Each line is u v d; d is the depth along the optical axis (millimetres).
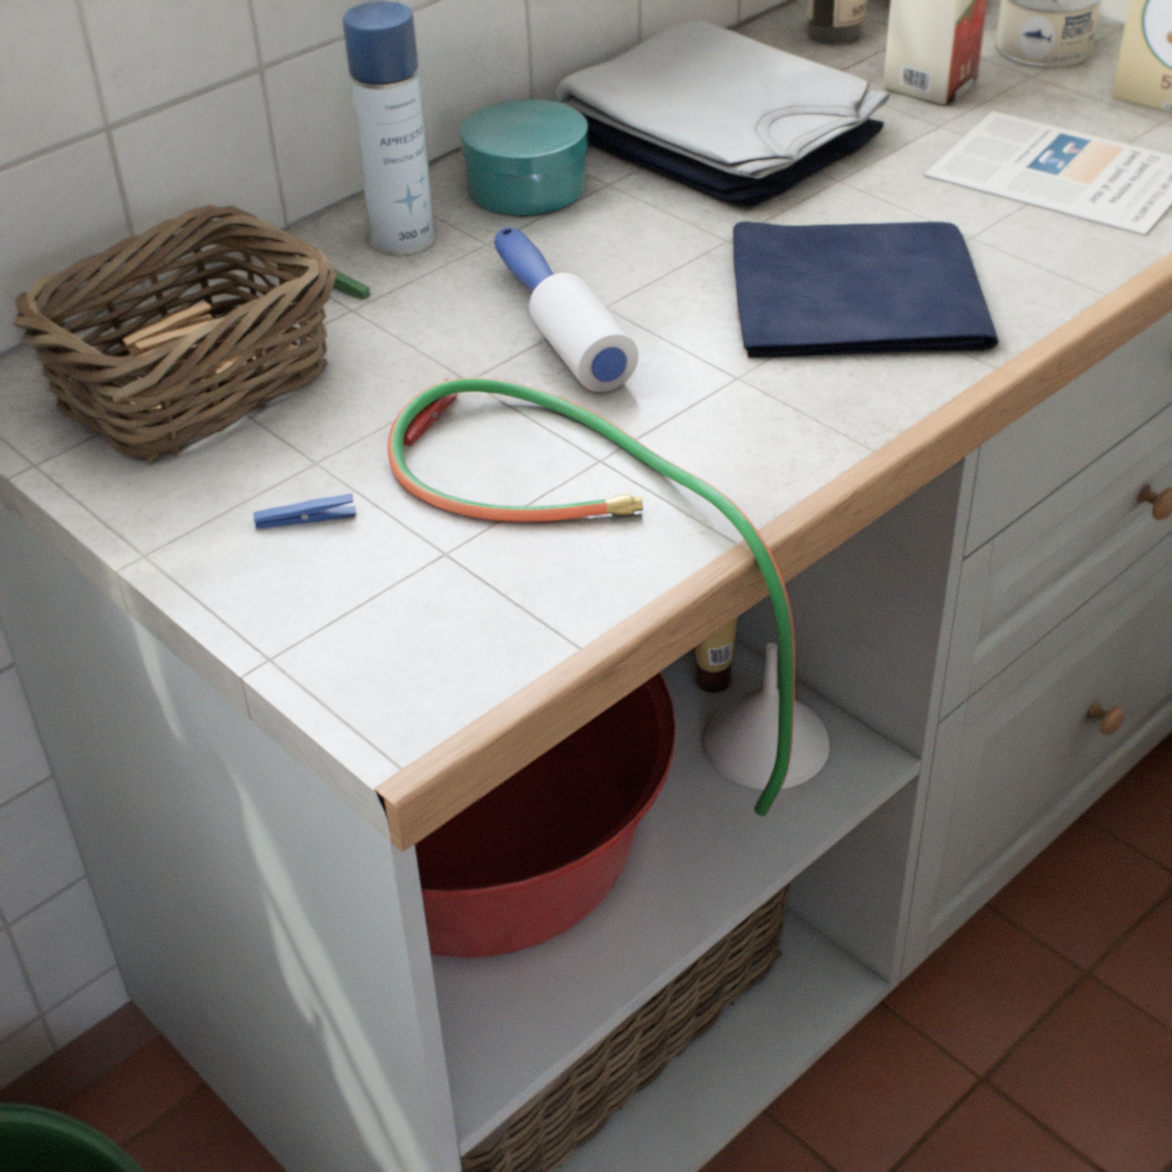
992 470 1433
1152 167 1579
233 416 1312
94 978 1846
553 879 1356
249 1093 1684
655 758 1469
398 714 1080
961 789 1745
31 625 1454
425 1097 1272
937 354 1366
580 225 1538
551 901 1414
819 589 1611
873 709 1638
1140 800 2191
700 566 1179
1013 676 1684
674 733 1461
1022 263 1466
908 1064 1911
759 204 1556
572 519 1222
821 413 1310
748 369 1358
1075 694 1836
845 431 1292
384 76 1398
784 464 1263
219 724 1212
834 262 1460
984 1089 1885
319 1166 1615
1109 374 1507
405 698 1091
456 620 1145
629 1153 1709
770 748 1592
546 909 1420
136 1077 1929
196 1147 1861
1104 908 2065
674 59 1689
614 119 1609
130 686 1327
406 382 1359
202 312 1350
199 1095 1909
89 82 1346
